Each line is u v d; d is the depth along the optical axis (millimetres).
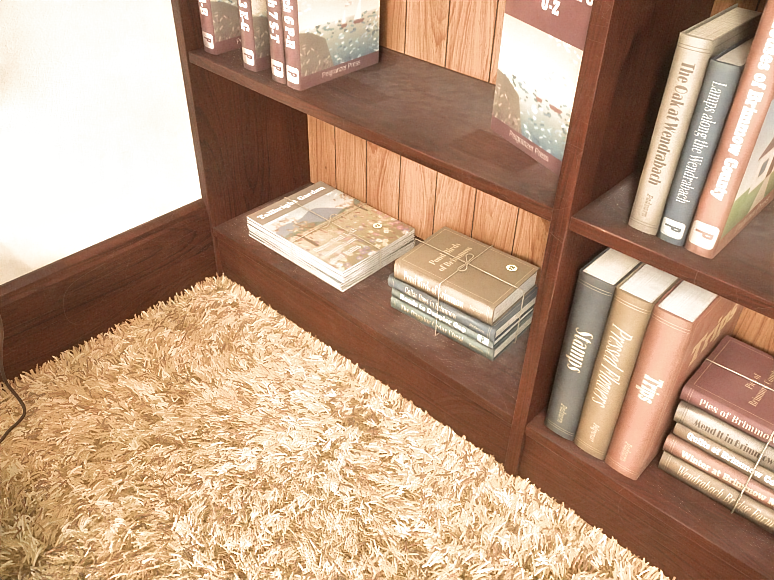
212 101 1371
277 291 1455
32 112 1155
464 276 1201
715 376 959
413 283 1228
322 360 1399
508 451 1152
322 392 1326
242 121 1446
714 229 784
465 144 1017
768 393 936
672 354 876
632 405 955
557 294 952
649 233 842
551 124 932
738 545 939
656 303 868
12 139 1151
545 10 885
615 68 783
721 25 751
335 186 1616
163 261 1462
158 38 1262
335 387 1338
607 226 853
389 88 1172
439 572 1046
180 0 1233
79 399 1300
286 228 1429
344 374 1368
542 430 1086
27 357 1324
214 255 1559
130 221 1383
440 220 1430
